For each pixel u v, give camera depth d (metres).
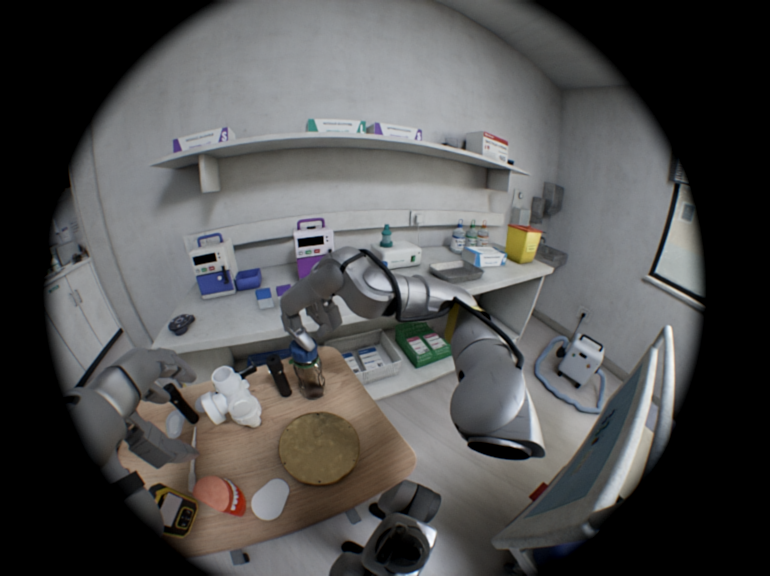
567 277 1.680
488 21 0.603
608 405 0.512
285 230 0.919
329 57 0.627
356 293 0.248
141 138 0.462
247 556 0.380
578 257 1.526
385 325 1.472
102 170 0.411
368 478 0.277
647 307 0.892
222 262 0.673
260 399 0.407
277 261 1.014
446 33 0.671
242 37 0.431
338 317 0.337
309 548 0.488
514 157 1.247
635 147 0.704
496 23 0.598
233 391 0.283
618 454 0.186
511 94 0.986
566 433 0.880
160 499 0.112
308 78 0.656
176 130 0.534
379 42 0.641
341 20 0.525
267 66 0.559
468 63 0.806
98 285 1.197
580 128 1.092
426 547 0.182
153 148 0.516
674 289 0.667
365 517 0.653
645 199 0.775
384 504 0.348
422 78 0.806
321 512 0.216
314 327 0.618
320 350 0.567
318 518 0.207
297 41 0.534
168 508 0.116
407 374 1.133
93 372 0.942
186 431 0.290
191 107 0.516
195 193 0.708
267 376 0.470
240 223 0.861
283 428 0.352
